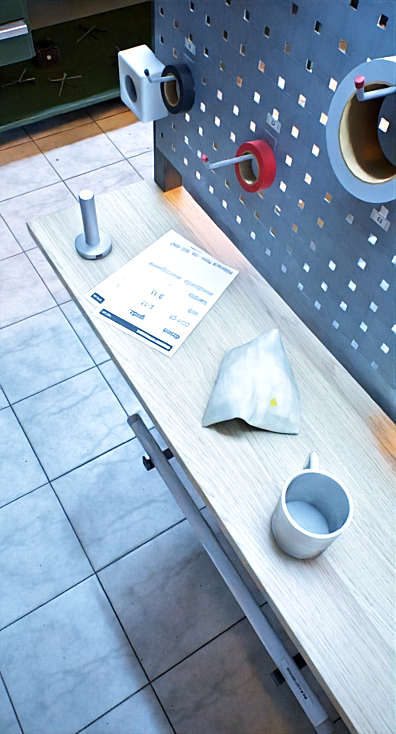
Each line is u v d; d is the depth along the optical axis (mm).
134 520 1635
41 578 1542
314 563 702
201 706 1396
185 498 998
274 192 750
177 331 886
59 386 1868
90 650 1453
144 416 1819
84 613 1499
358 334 723
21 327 1992
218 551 951
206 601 1525
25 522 1621
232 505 738
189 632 1483
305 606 675
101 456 1738
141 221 1018
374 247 631
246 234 856
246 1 644
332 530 700
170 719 1379
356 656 649
